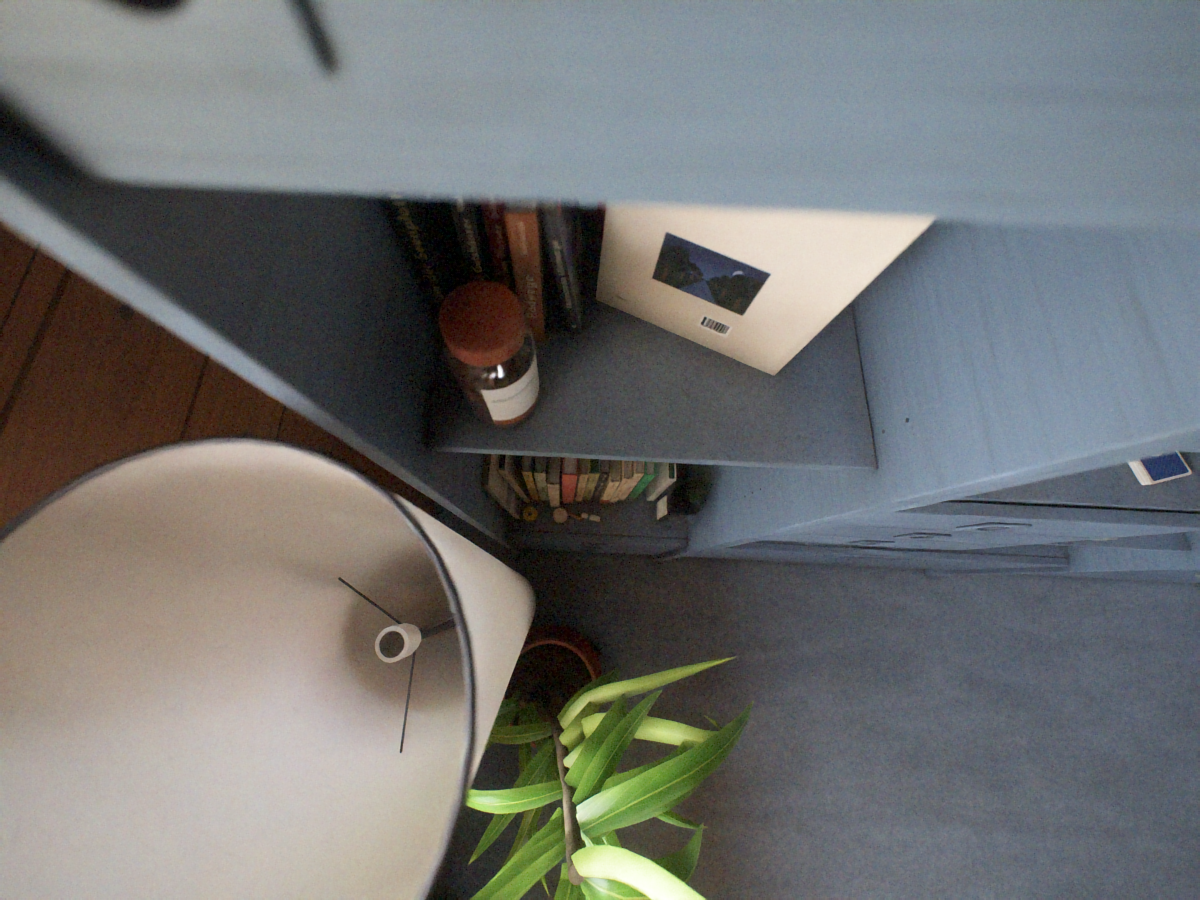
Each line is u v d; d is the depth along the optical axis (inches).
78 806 11.28
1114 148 4.16
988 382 13.33
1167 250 9.43
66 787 11.24
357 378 12.02
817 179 4.62
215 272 7.12
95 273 5.81
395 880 11.10
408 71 3.82
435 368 18.86
